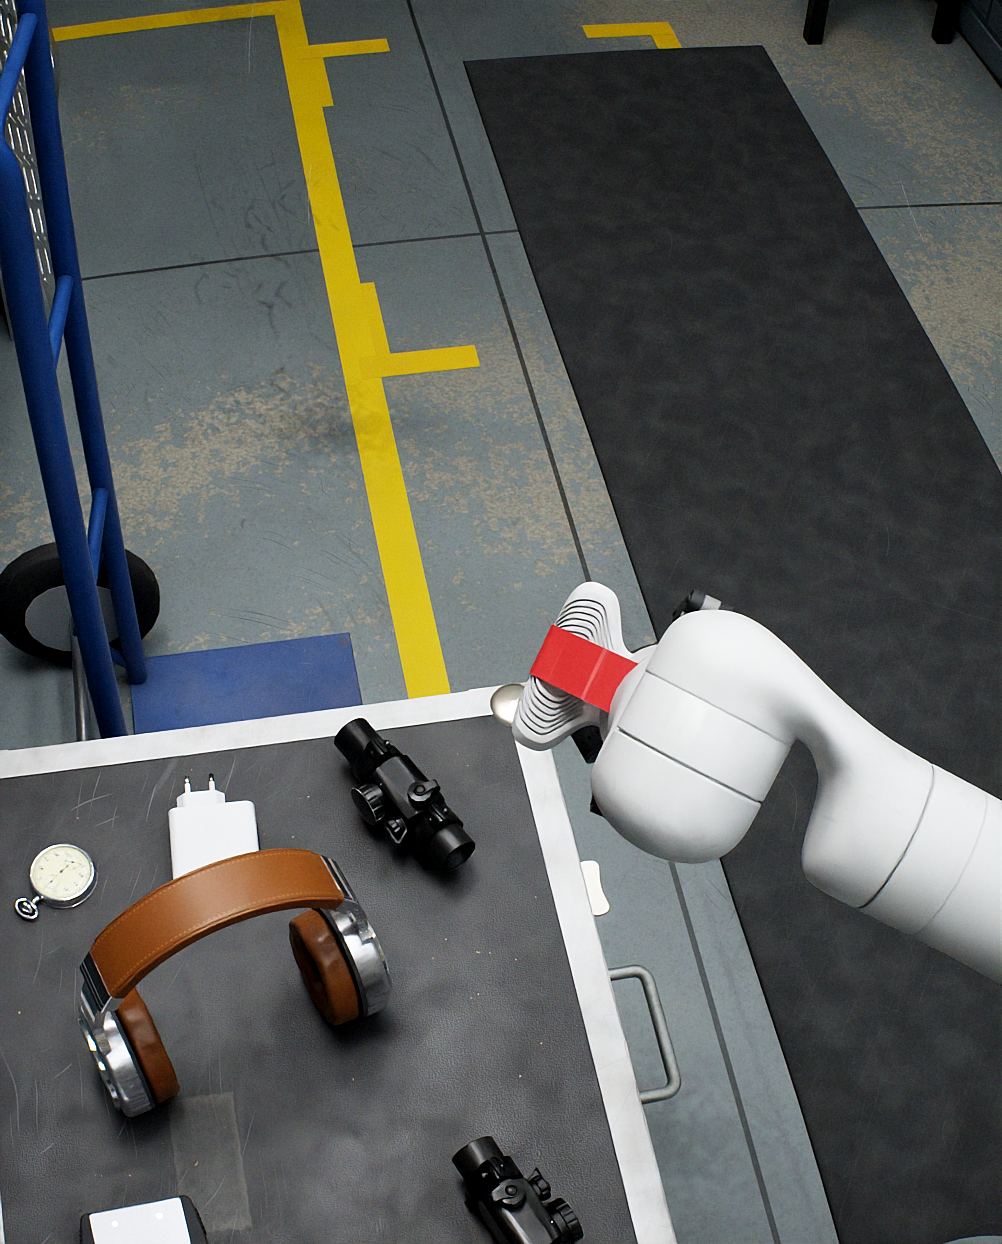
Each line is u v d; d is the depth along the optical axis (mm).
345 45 2872
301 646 2032
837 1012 1750
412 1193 1061
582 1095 1109
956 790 683
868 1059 1716
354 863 1216
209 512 2170
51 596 1889
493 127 2711
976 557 2159
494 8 2969
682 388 2332
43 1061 1107
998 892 667
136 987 1147
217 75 2806
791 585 2118
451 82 2803
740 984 1776
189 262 2481
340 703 1982
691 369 2357
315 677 2004
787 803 1915
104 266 2473
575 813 1906
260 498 2187
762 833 1889
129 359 2346
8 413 2274
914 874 670
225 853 1184
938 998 1761
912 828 669
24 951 1159
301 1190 1059
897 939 1807
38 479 2198
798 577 2126
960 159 2735
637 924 1820
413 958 1170
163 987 1148
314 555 2130
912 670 2039
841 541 2167
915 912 677
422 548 2142
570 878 1213
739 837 693
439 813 1181
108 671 1397
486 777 1266
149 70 2816
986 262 2558
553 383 2337
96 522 1686
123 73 2811
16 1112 1082
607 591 861
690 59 2873
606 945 1803
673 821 674
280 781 1258
